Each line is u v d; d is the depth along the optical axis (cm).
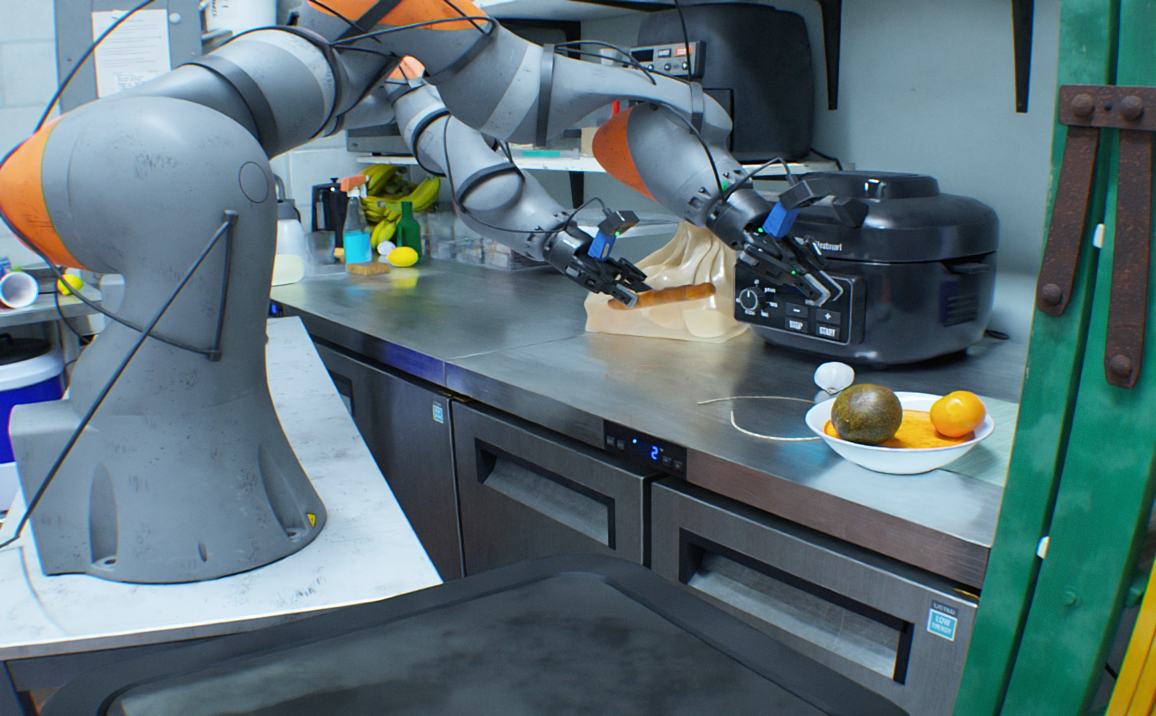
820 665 52.7
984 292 144.7
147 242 68.8
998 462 102.4
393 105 155.4
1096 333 67.0
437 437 160.7
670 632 57.0
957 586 87.1
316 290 218.4
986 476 98.4
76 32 230.3
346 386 194.0
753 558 106.8
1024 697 75.3
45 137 69.9
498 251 240.5
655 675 52.2
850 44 181.3
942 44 165.8
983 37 159.1
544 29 254.1
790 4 190.1
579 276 136.8
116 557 73.2
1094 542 68.6
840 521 95.5
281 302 205.5
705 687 50.9
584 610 59.9
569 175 254.0
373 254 276.3
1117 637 114.5
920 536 88.0
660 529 119.1
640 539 122.7
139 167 67.3
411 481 172.4
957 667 87.2
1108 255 65.3
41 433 72.6
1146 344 63.4
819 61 188.0
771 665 52.9
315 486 95.5
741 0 199.8
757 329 155.1
